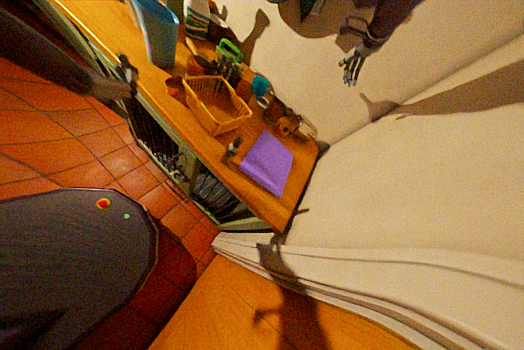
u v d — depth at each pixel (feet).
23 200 1.228
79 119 2.198
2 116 1.810
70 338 1.112
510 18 0.931
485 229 0.371
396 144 1.017
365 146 1.415
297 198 1.536
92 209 1.450
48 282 1.139
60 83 0.432
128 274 1.427
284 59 1.844
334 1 1.192
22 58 0.377
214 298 1.536
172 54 1.086
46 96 2.090
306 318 0.700
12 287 1.080
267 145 1.538
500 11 0.929
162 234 2.436
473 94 0.777
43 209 1.255
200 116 1.081
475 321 0.275
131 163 2.536
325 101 1.941
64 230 1.267
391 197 0.723
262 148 1.469
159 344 1.467
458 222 0.413
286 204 1.398
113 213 1.574
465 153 0.554
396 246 0.514
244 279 1.479
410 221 0.540
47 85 2.154
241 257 1.482
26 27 0.359
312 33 1.466
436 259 0.351
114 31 0.974
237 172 1.202
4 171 1.638
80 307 1.168
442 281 0.324
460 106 0.771
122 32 1.014
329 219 1.012
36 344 1.060
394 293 0.371
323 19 1.323
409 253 0.413
